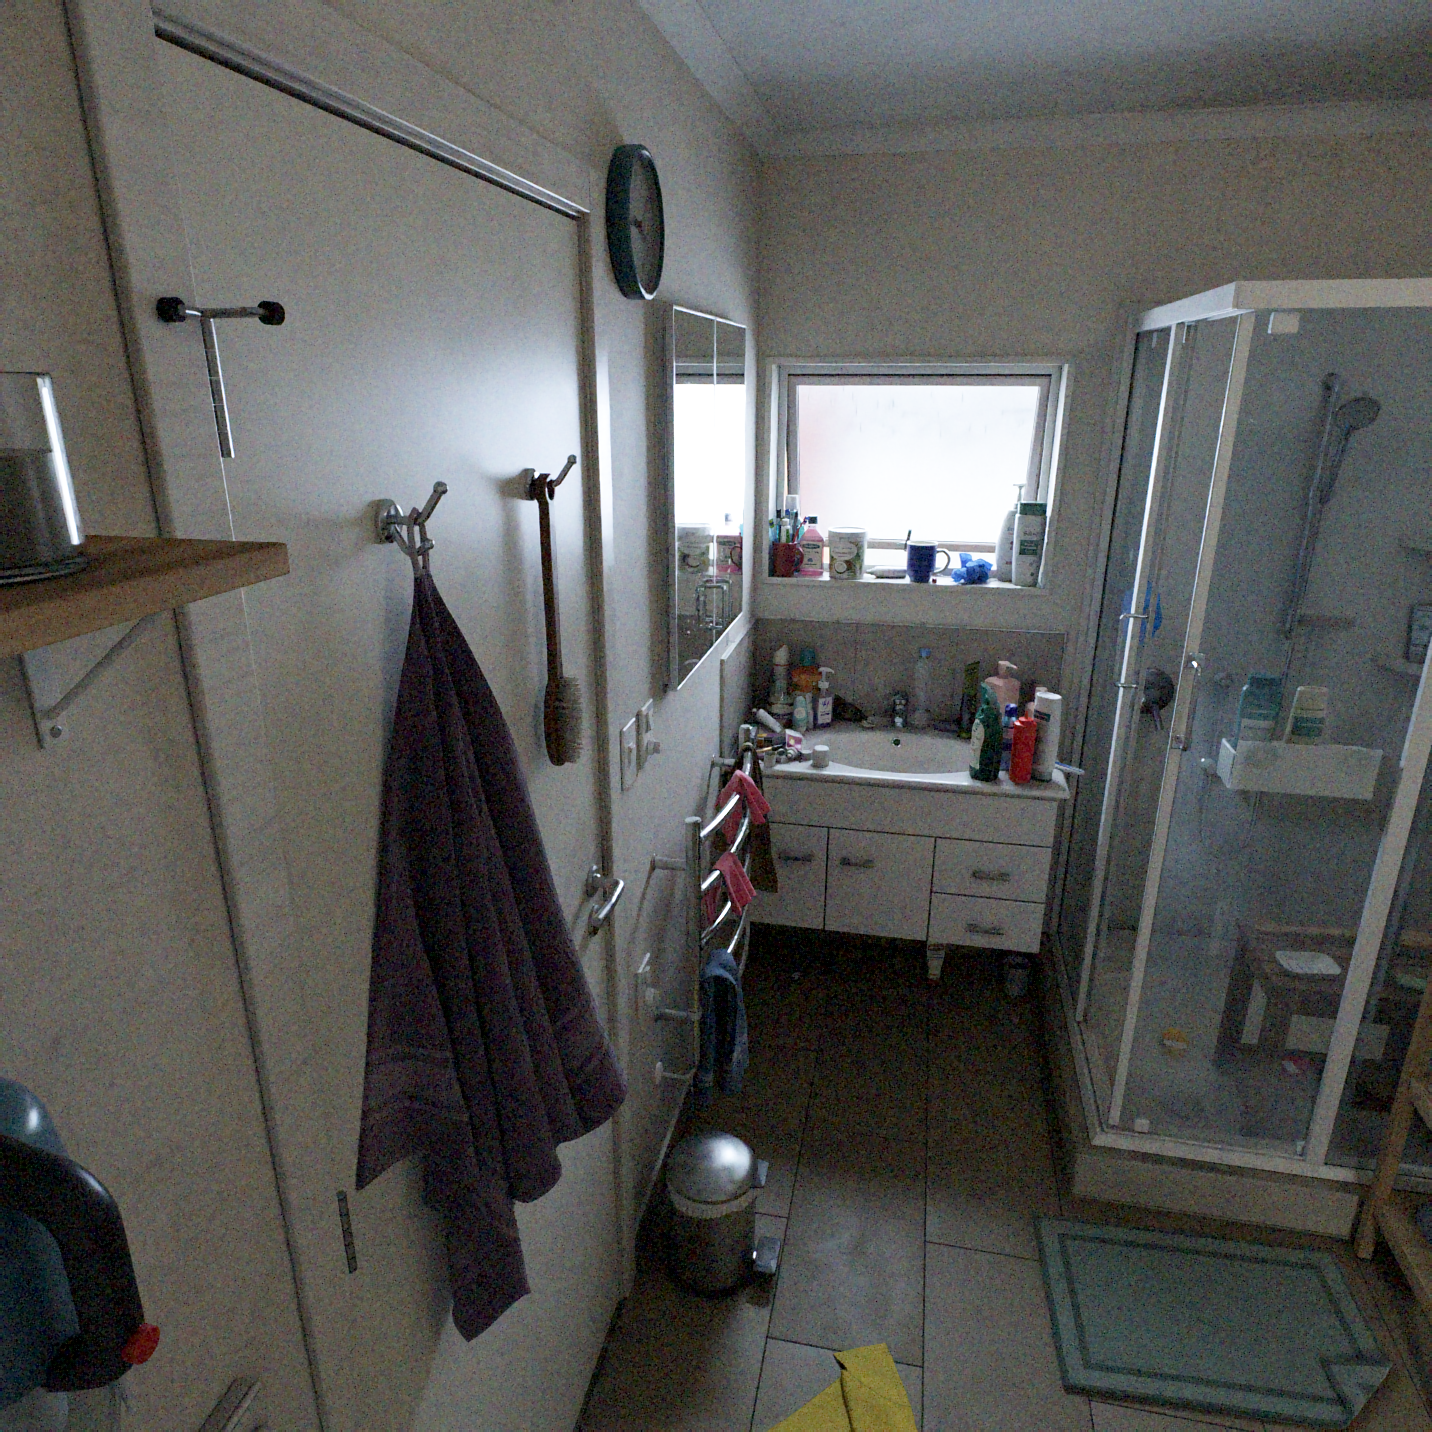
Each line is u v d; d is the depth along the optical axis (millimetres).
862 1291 2058
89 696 615
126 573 473
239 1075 783
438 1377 1198
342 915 919
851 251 2665
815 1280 2083
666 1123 2334
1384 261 2426
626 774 1768
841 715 3042
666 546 1889
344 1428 958
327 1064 912
